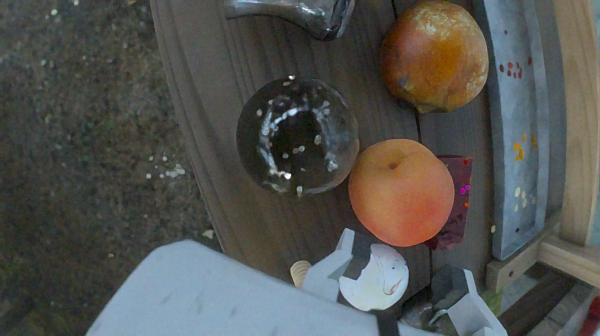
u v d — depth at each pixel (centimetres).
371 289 18.1
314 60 18.6
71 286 76.4
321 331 6.4
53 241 72.2
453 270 10.7
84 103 69.3
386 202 14.7
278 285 7.5
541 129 27.0
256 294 7.0
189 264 7.2
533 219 30.5
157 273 6.6
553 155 30.3
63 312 76.3
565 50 21.2
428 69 16.0
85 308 79.1
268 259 20.3
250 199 19.1
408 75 17.1
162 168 80.9
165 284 6.4
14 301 68.5
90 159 73.0
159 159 80.1
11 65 57.5
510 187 27.2
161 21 15.1
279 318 6.5
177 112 16.6
